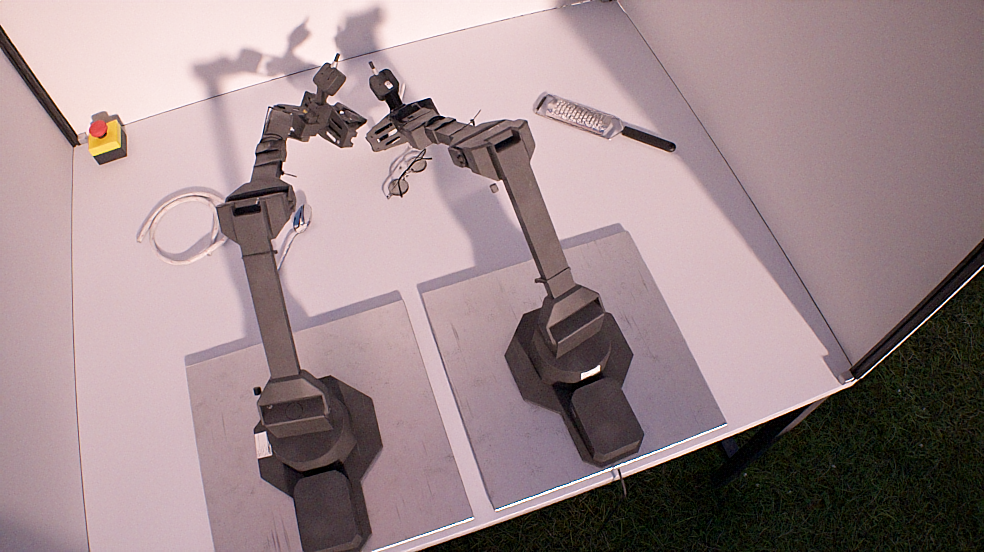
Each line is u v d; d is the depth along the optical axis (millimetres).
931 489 1874
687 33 1384
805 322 1219
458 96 1496
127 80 1384
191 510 1061
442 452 1099
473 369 1169
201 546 1033
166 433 1125
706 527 1847
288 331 960
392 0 1467
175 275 1279
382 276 1274
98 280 1275
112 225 1339
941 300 890
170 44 1354
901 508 1852
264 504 1056
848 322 1152
